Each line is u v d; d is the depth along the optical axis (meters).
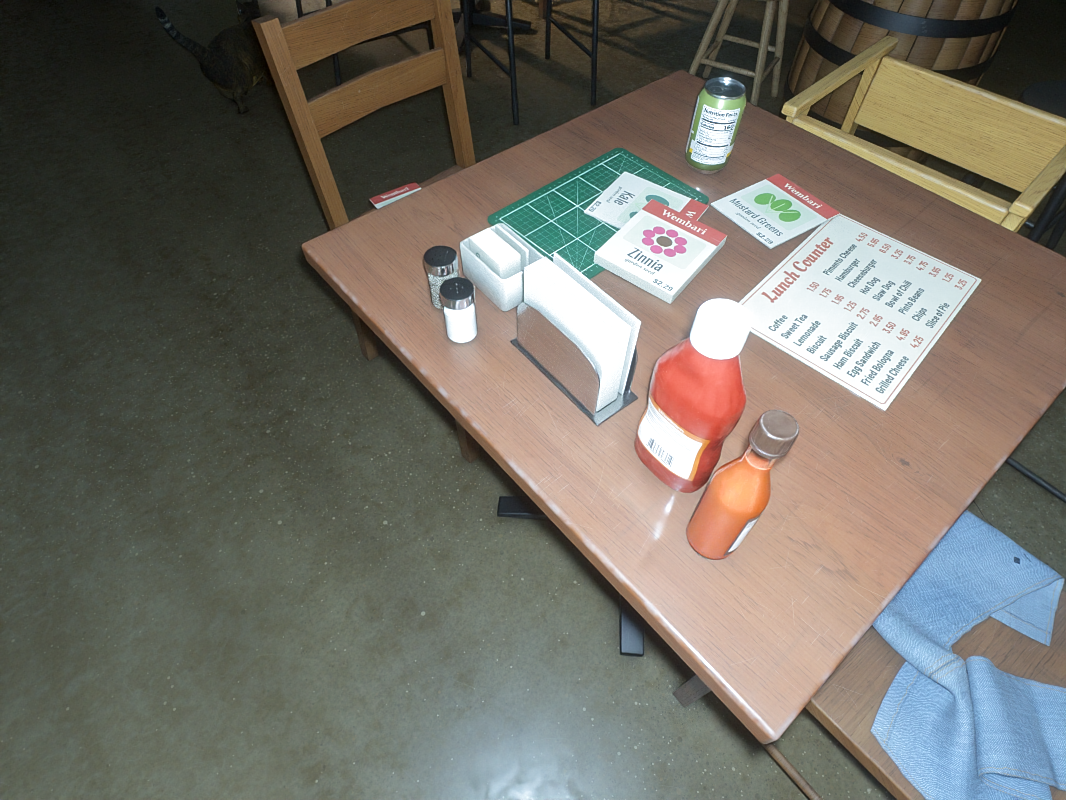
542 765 1.090
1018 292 0.747
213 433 1.506
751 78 2.605
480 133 2.330
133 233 1.961
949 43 1.638
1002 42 2.829
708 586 0.526
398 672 1.181
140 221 1.997
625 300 0.734
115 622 1.233
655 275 0.734
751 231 0.806
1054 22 2.963
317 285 1.824
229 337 1.697
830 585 0.527
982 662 0.731
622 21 2.931
